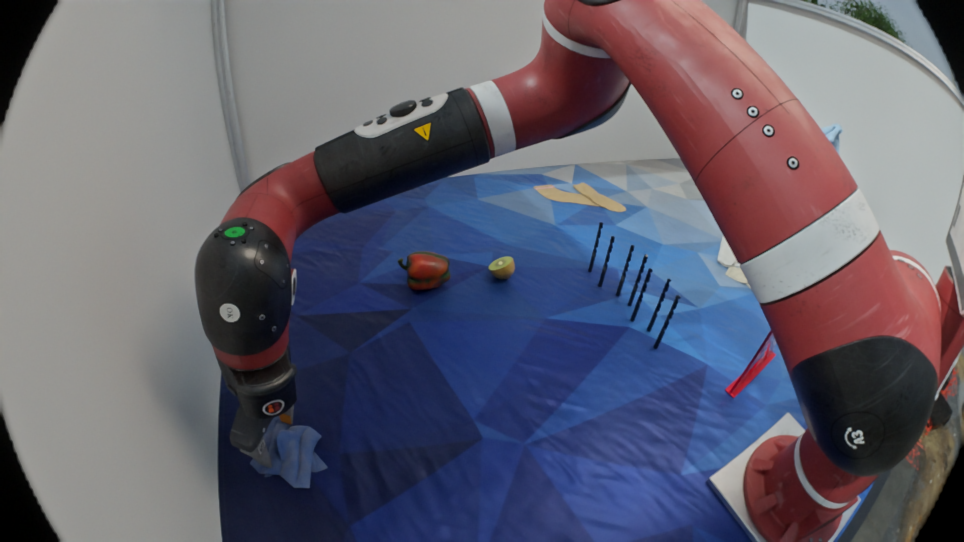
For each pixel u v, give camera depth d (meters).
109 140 0.283
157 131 0.419
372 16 0.854
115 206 0.300
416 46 0.947
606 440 0.524
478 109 0.393
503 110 0.395
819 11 0.888
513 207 1.078
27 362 0.124
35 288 0.151
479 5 0.938
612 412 0.564
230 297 0.279
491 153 0.425
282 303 0.321
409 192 1.123
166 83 0.442
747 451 0.480
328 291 0.753
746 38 1.269
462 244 0.915
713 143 0.212
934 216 0.699
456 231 0.960
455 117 0.389
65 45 0.153
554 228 0.999
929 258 0.744
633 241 0.974
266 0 0.718
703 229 1.062
